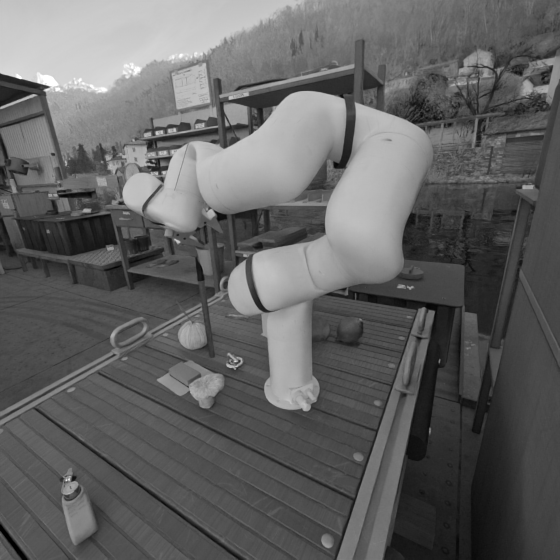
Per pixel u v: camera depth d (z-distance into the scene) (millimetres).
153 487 499
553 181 578
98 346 2113
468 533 932
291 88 1922
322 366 777
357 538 412
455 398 1462
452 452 1193
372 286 1803
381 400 651
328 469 509
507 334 782
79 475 525
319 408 642
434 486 1073
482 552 705
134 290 3132
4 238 4849
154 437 593
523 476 502
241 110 2580
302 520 438
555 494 375
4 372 1883
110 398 706
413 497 1042
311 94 345
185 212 516
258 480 498
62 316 2625
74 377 801
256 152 319
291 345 604
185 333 849
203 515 452
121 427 624
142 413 655
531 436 492
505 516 568
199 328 858
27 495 497
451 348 1851
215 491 485
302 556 397
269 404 658
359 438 566
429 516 919
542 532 397
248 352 853
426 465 1148
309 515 443
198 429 605
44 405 696
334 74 1650
